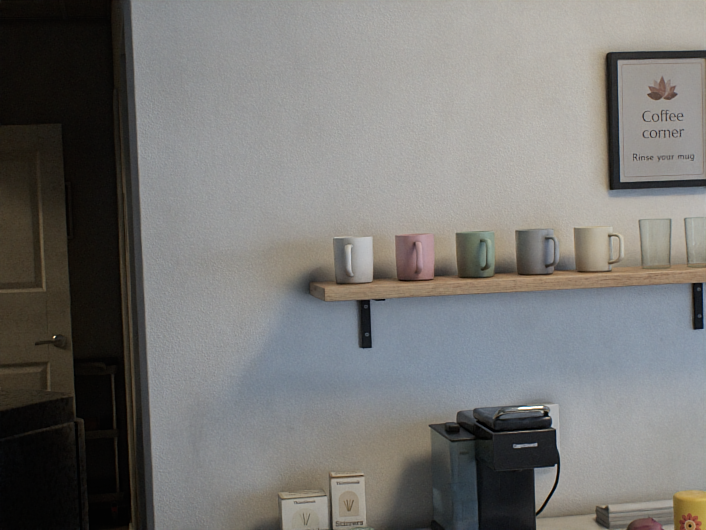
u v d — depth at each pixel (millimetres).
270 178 2836
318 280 2865
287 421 2868
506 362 2947
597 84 2953
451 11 2887
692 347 3023
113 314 7177
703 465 3042
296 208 2849
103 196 7137
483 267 2767
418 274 2758
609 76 2943
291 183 2844
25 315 6604
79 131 7099
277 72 2827
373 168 2874
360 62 2858
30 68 7039
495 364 2943
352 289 2673
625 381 2999
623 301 2989
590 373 2983
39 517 4498
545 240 2802
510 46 2914
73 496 4643
